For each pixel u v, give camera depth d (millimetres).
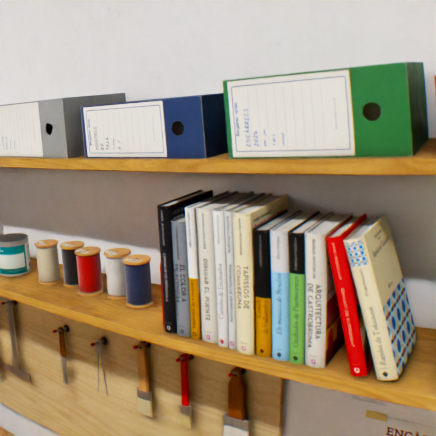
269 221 814
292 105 707
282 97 717
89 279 1141
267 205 817
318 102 679
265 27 949
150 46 1154
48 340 1462
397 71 599
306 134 695
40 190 1473
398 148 605
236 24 993
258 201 858
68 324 1392
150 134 902
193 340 865
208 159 811
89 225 1341
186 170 841
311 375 693
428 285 753
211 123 839
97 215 1317
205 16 1043
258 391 974
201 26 1053
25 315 1532
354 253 656
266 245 759
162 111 879
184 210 926
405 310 695
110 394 1292
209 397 1065
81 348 1361
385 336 626
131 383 1235
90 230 1340
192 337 869
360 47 819
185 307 877
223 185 1046
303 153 701
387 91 611
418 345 696
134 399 1231
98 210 1314
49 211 1452
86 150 1019
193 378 1095
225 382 1033
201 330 866
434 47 728
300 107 699
